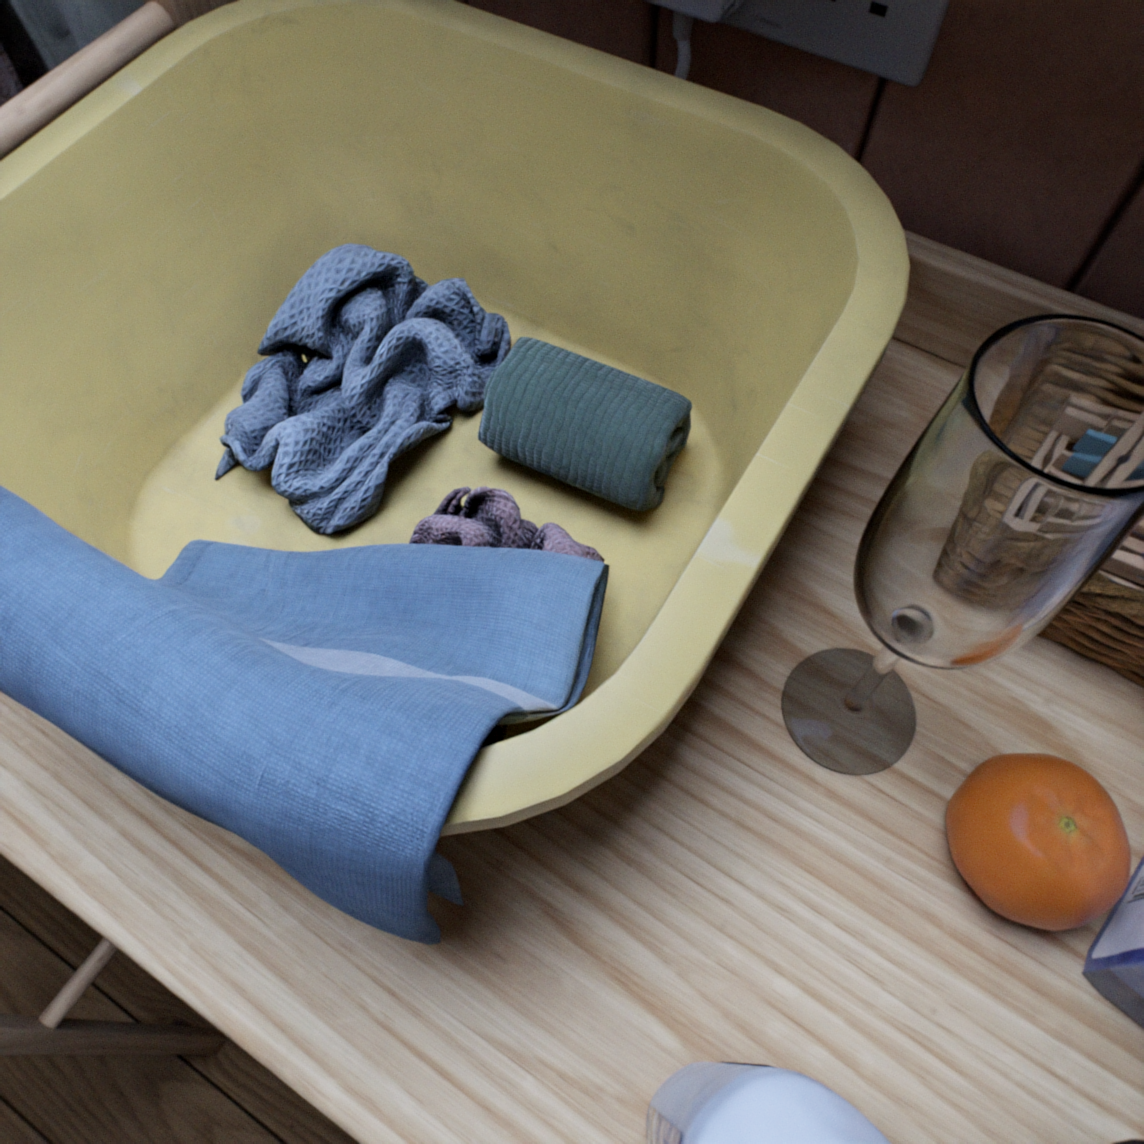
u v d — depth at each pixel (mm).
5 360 374
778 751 389
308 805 229
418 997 346
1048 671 403
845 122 448
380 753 231
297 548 437
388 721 237
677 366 463
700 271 417
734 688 403
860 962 348
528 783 238
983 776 343
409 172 465
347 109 443
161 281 423
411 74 425
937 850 368
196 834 377
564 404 406
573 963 351
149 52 394
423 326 447
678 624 259
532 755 242
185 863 372
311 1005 346
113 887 368
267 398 443
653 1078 332
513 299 494
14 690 261
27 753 395
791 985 345
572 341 491
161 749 238
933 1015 339
